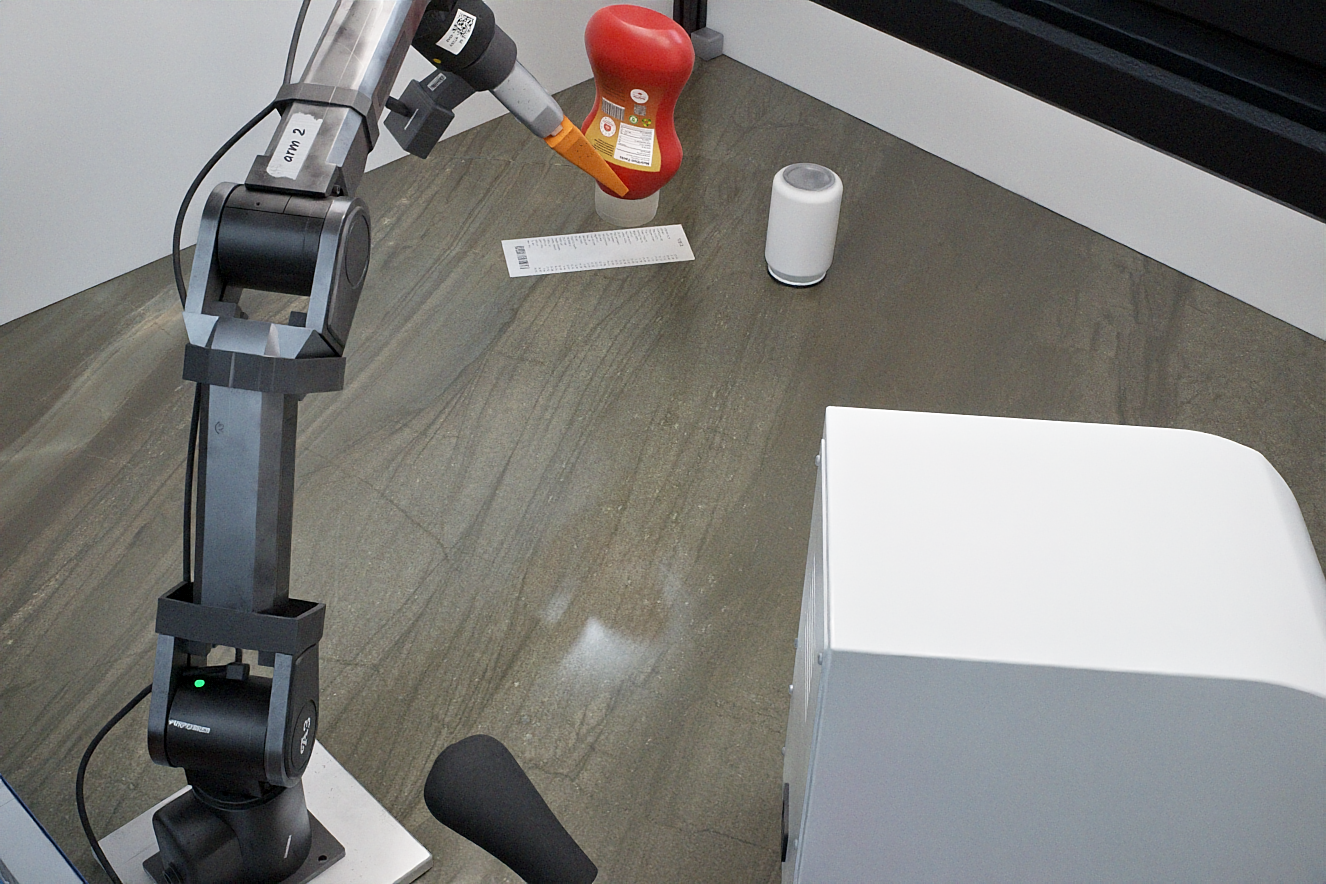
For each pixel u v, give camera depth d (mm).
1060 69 219
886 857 834
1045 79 222
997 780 789
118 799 1069
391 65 999
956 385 1443
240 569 905
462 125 1774
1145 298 1557
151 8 1435
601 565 1253
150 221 1541
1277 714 745
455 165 1723
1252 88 206
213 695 929
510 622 1203
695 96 1857
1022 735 767
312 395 1409
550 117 1204
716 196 1686
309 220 900
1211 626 757
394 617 1204
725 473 1341
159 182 1528
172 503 1296
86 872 1025
